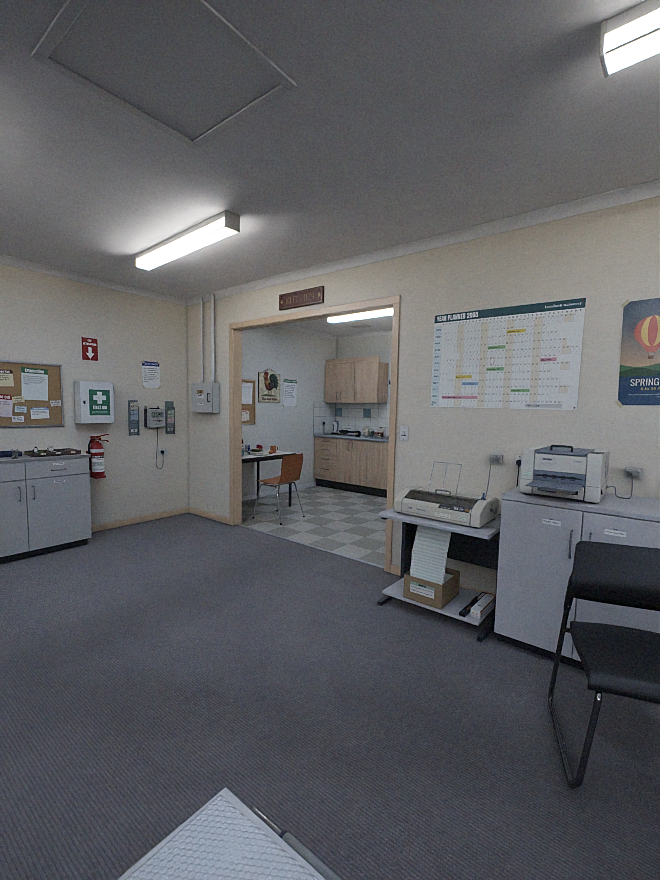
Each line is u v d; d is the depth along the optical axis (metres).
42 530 3.679
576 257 2.542
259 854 0.619
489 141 1.951
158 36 1.424
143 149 2.068
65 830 1.340
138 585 3.148
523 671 2.206
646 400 2.370
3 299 3.685
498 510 2.779
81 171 2.277
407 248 3.209
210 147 2.041
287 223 2.873
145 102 1.739
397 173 2.233
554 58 1.485
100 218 2.855
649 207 2.314
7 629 2.507
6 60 1.543
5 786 1.488
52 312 3.984
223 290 4.562
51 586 3.100
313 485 7.199
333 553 3.915
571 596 1.790
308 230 2.980
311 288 3.818
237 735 1.739
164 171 2.260
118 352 4.491
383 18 1.346
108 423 4.463
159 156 2.124
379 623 2.666
